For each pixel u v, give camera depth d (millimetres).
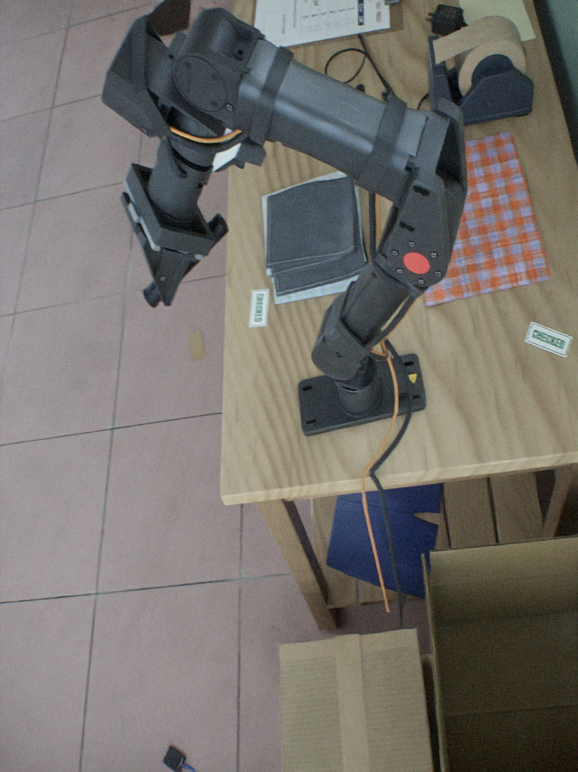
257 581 1742
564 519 1177
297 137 649
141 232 760
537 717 1180
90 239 2358
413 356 1032
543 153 1142
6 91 2811
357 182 659
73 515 1938
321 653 1307
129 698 1695
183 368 2057
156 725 1654
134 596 1800
